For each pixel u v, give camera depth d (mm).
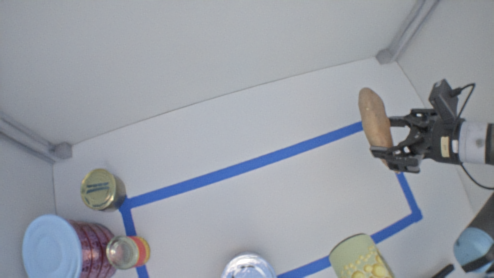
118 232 557
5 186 405
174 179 609
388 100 691
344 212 574
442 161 317
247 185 603
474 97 488
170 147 640
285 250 545
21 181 465
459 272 491
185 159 628
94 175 548
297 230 561
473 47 444
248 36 513
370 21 574
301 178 608
